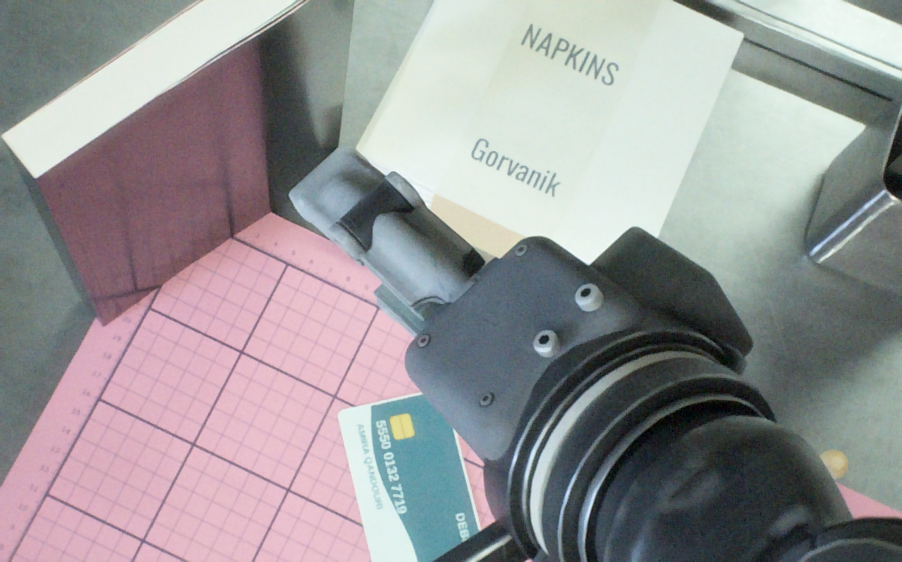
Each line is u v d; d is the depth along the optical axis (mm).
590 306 346
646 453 325
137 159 557
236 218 705
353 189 431
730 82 786
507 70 723
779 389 741
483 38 727
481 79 721
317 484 698
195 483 691
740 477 311
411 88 715
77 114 515
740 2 775
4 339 703
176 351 708
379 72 764
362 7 774
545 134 716
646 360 341
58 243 605
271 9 534
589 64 729
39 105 738
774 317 751
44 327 707
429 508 699
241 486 693
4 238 717
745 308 751
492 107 716
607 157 717
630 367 339
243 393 706
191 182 619
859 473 733
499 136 713
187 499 689
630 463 326
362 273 729
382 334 722
